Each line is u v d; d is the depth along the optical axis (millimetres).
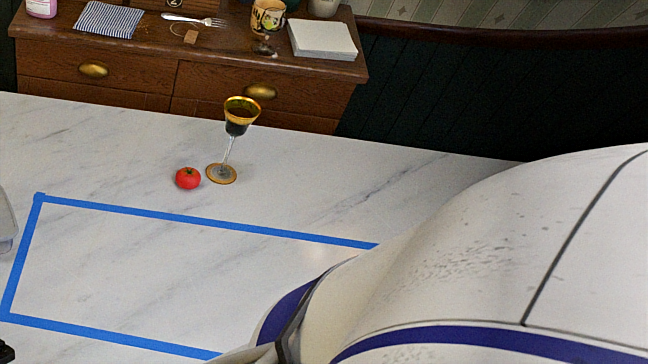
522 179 178
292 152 1448
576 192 161
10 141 1458
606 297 130
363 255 243
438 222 192
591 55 1769
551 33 1717
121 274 1182
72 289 1155
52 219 1281
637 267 135
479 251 159
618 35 1708
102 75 1658
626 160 167
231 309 1131
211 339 1085
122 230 1263
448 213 192
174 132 1493
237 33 1625
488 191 184
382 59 1883
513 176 183
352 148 1462
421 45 1821
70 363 1046
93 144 1456
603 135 1942
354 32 1643
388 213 1313
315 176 1390
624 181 159
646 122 1900
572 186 164
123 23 1644
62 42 1614
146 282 1170
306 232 1270
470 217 177
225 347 1075
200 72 1608
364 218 1301
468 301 144
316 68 1515
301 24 1619
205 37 1608
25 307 1124
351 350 164
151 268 1194
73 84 1730
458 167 1423
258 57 1544
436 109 1972
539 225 156
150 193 1342
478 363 126
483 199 181
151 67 1629
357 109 2040
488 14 1717
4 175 1374
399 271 185
